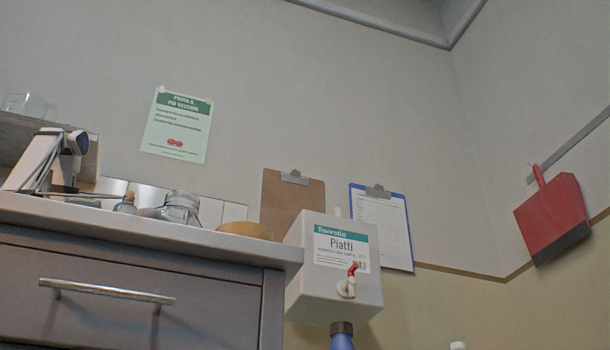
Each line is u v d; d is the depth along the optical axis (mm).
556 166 1756
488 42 2328
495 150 2105
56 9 1932
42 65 1762
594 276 1513
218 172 1744
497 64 2223
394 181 1990
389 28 2550
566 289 1602
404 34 2574
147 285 730
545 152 1822
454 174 2125
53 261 707
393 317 1641
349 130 2072
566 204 1611
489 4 2389
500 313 1789
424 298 1722
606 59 1647
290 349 1471
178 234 758
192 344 704
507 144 2038
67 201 785
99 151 1641
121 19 2014
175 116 1822
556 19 1919
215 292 757
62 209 722
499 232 1969
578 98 1727
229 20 2224
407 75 2416
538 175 1779
